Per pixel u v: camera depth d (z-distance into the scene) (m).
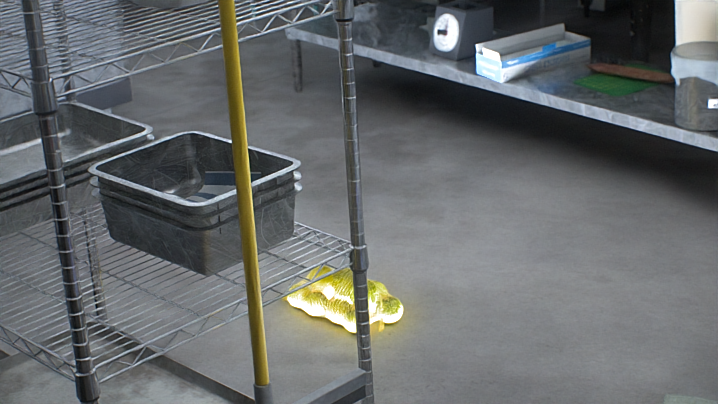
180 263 2.365
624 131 4.810
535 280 3.750
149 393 2.805
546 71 4.614
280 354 3.441
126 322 3.653
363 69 5.678
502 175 4.486
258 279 2.178
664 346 3.367
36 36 1.849
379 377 3.306
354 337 3.502
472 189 4.388
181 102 5.403
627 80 4.466
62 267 1.983
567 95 4.365
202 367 3.401
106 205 2.457
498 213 4.195
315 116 5.150
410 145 4.799
